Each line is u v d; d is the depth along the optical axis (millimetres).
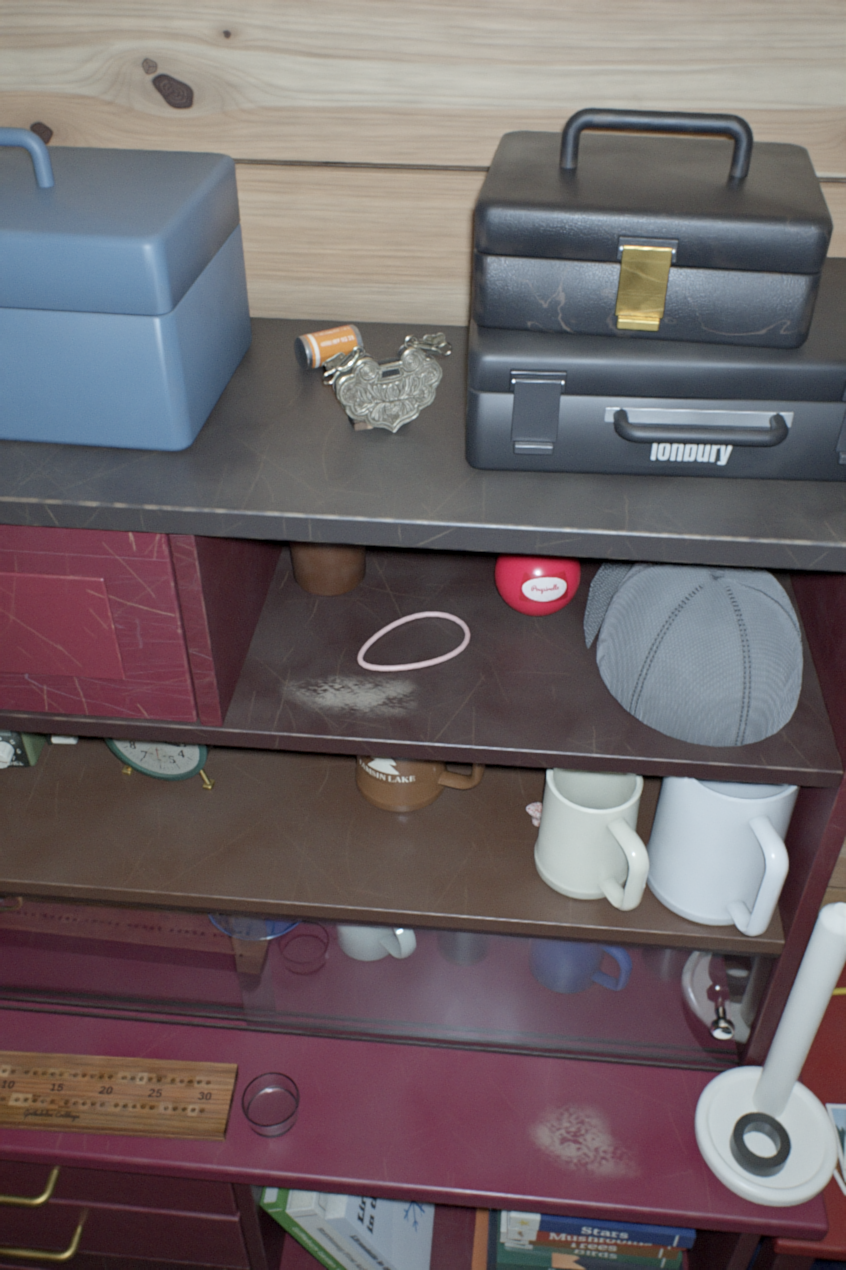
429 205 893
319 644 945
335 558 970
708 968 1198
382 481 749
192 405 771
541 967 1160
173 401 751
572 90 830
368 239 915
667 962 1204
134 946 1218
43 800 1088
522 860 1032
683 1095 1086
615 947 1116
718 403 714
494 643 947
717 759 840
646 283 681
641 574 880
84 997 1166
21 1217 1187
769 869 868
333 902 994
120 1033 1136
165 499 731
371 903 993
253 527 727
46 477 752
